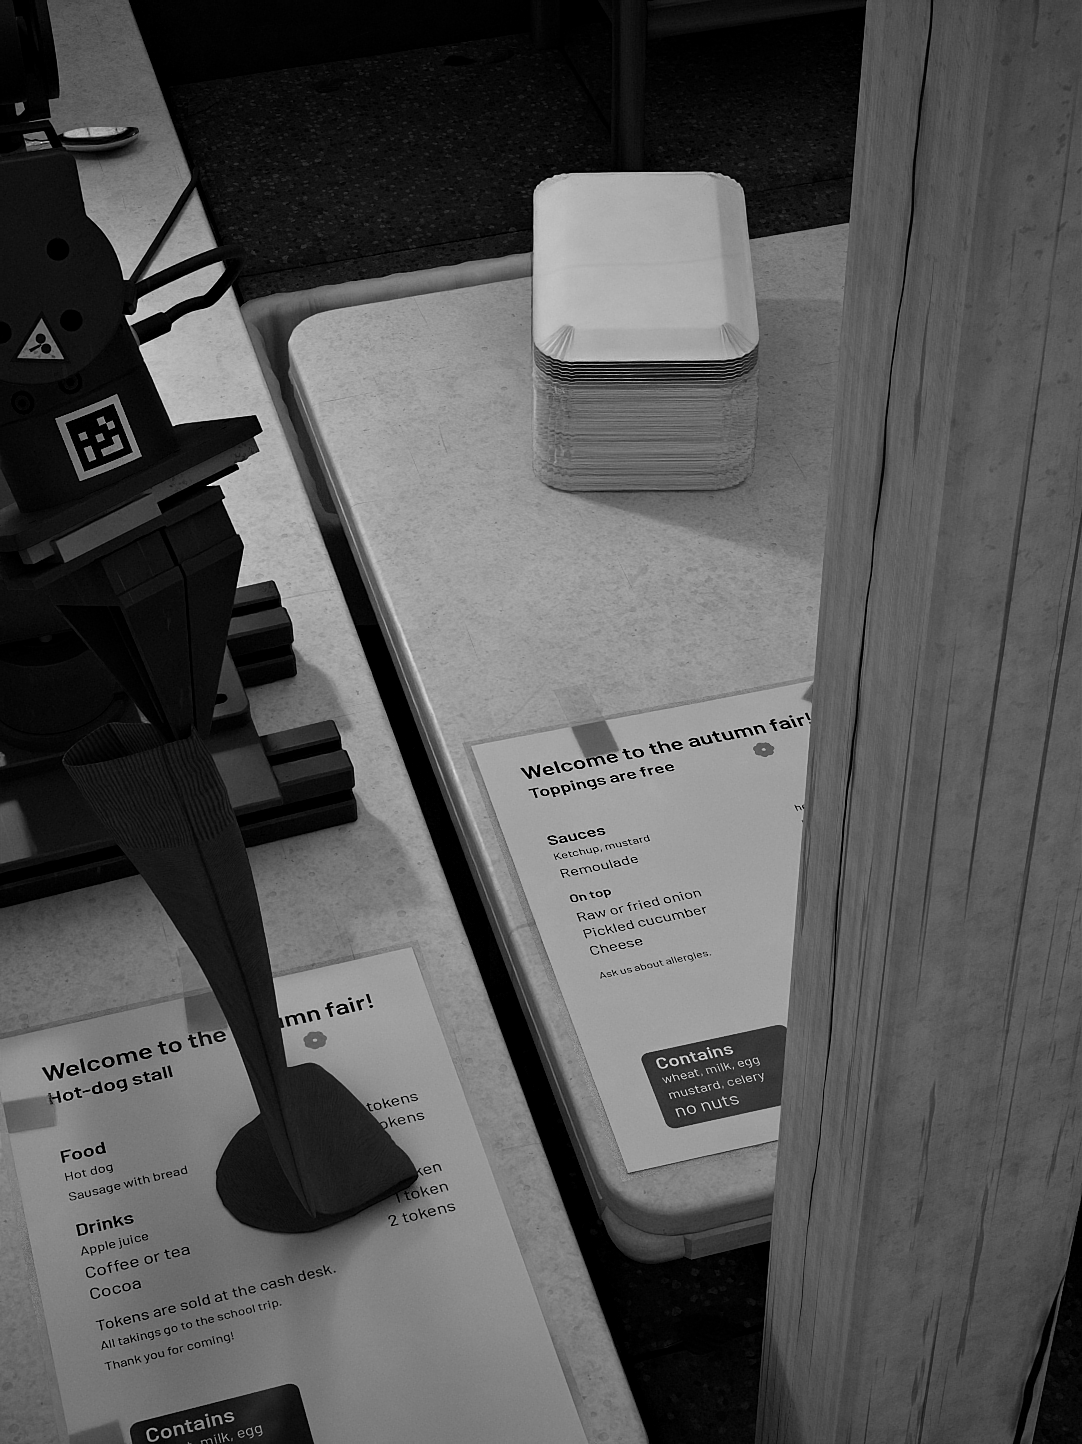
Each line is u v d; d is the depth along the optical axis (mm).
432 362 1749
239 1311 1225
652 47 3506
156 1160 1287
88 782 1062
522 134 3356
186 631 996
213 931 1079
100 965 1377
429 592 1585
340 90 3435
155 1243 1252
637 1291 2122
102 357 962
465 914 2196
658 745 1488
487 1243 1250
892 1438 1181
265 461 1676
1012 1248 1109
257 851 1434
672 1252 1285
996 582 856
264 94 3430
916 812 920
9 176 872
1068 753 919
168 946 1386
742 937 1386
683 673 1532
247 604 1518
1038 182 758
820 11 3173
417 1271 1239
